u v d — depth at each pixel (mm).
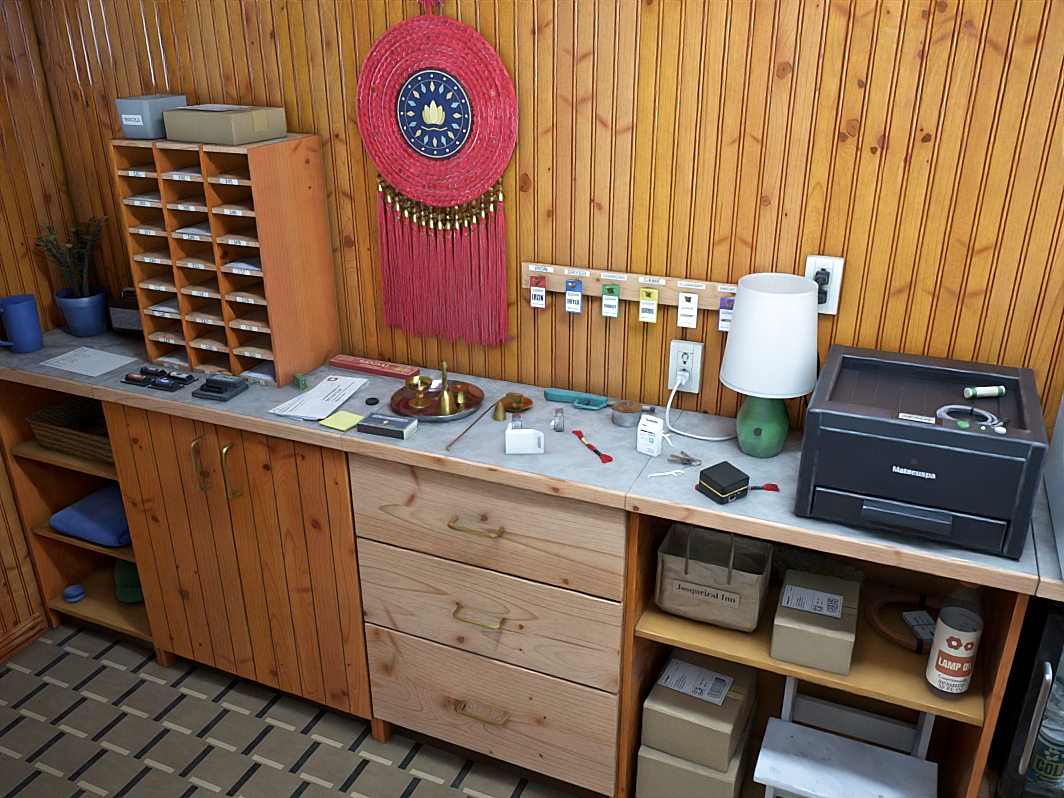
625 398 2129
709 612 1856
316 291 2275
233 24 2180
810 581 1879
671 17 1769
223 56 2225
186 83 2302
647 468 1810
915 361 1743
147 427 2224
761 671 2246
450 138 2039
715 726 1955
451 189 2085
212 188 2078
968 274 1726
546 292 2106
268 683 2413
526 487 1800
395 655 2167
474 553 1943
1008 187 1645
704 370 2019
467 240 2121
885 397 1654
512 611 1961
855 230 1778
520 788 2201
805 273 1830
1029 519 1460
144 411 2207
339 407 2099
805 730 2035
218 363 2331
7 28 2369
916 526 1510
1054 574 1463
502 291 2130
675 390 1961
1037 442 1414
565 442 1921
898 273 1776
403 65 2023
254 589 2290
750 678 2093
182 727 2397
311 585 2195
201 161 2044
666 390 2075
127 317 2528
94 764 2282
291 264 2167
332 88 2135
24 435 2581
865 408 1537
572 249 2040
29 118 2466
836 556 2046
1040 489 1720
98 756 2306
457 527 1884
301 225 2179
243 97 2247
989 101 1605
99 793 2197
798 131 1753
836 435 1537
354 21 2049
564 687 1982
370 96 2079
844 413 1521
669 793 2051
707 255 1918
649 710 2016
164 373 2288
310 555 2157
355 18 2046
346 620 2192
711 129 1818
